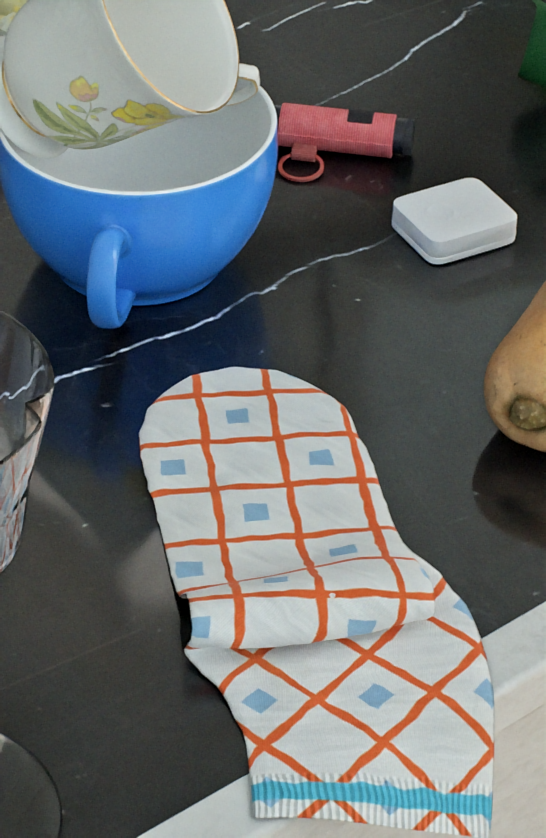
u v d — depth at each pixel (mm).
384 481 768
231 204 812
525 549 739
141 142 897
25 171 811
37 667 697
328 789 654
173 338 834
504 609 716
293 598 690
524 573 730
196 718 679
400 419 795
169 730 675
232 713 679
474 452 780
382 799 657
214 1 830
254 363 821
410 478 769
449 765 669
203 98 818
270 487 761
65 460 777
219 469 769
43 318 844
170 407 797
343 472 767
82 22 778
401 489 764
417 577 702
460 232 868
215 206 807
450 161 932
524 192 913
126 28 846
